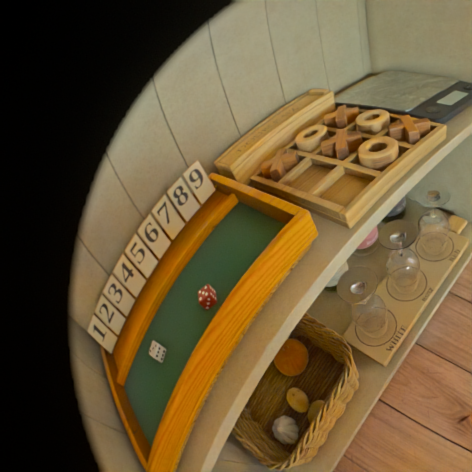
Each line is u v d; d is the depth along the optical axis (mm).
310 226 258
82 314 143
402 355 620
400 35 379
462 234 750
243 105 294
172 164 237
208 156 294
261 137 312
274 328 248
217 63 192
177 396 170
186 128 224
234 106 280
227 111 275
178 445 175
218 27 134
